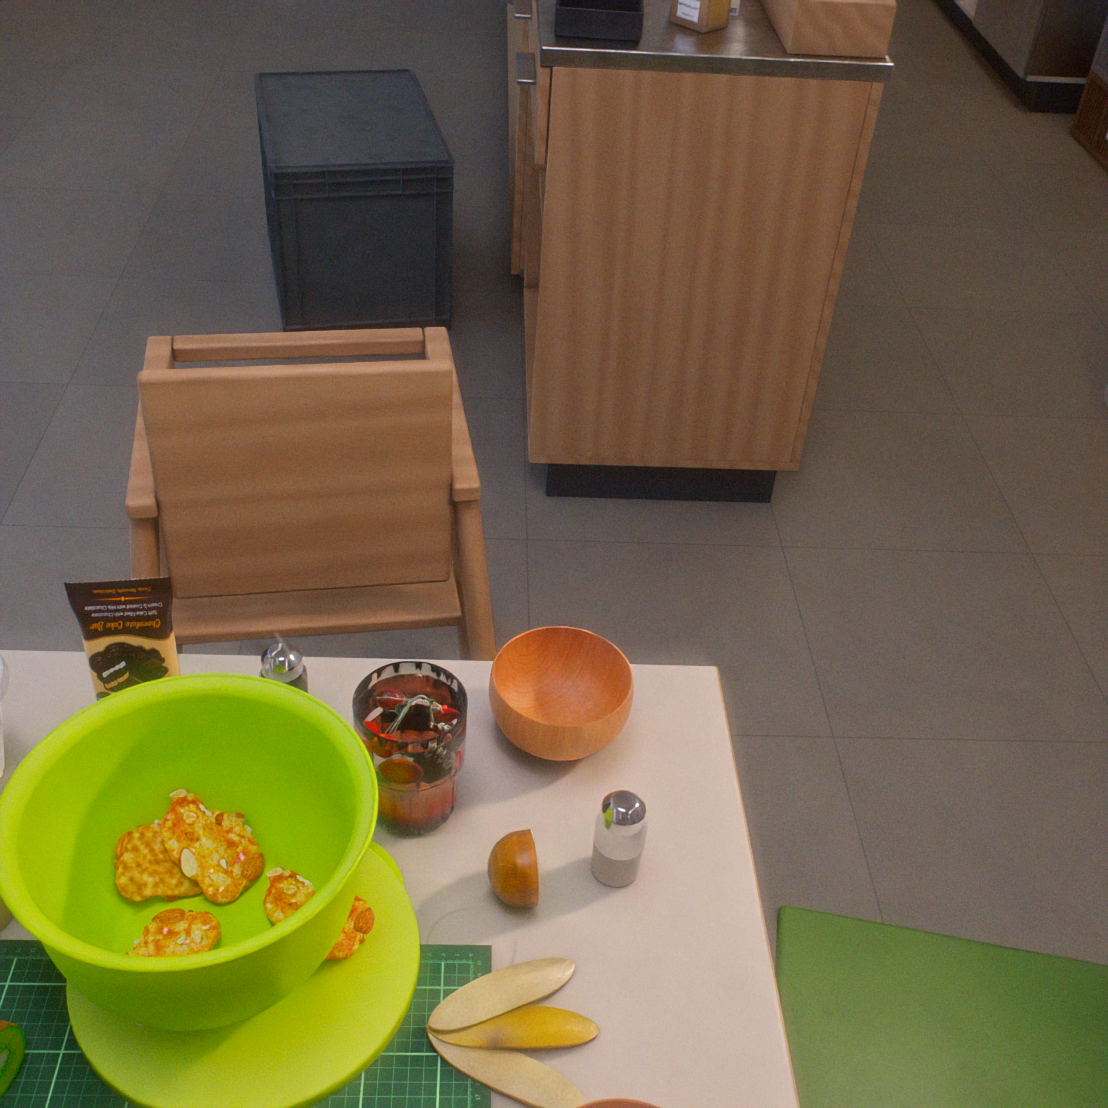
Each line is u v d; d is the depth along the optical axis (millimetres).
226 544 1345
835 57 2039
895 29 5148
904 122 4350
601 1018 898
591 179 2140
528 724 1019
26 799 829
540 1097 840
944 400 2976
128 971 731
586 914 964
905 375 3054
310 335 1561
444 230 2925
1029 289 3438
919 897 1892
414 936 925
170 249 3343
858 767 2083
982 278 3473
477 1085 852
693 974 929
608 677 1105
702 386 2400
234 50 4534
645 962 935
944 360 3119
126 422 2724
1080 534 2604
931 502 2661
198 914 902
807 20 2006
